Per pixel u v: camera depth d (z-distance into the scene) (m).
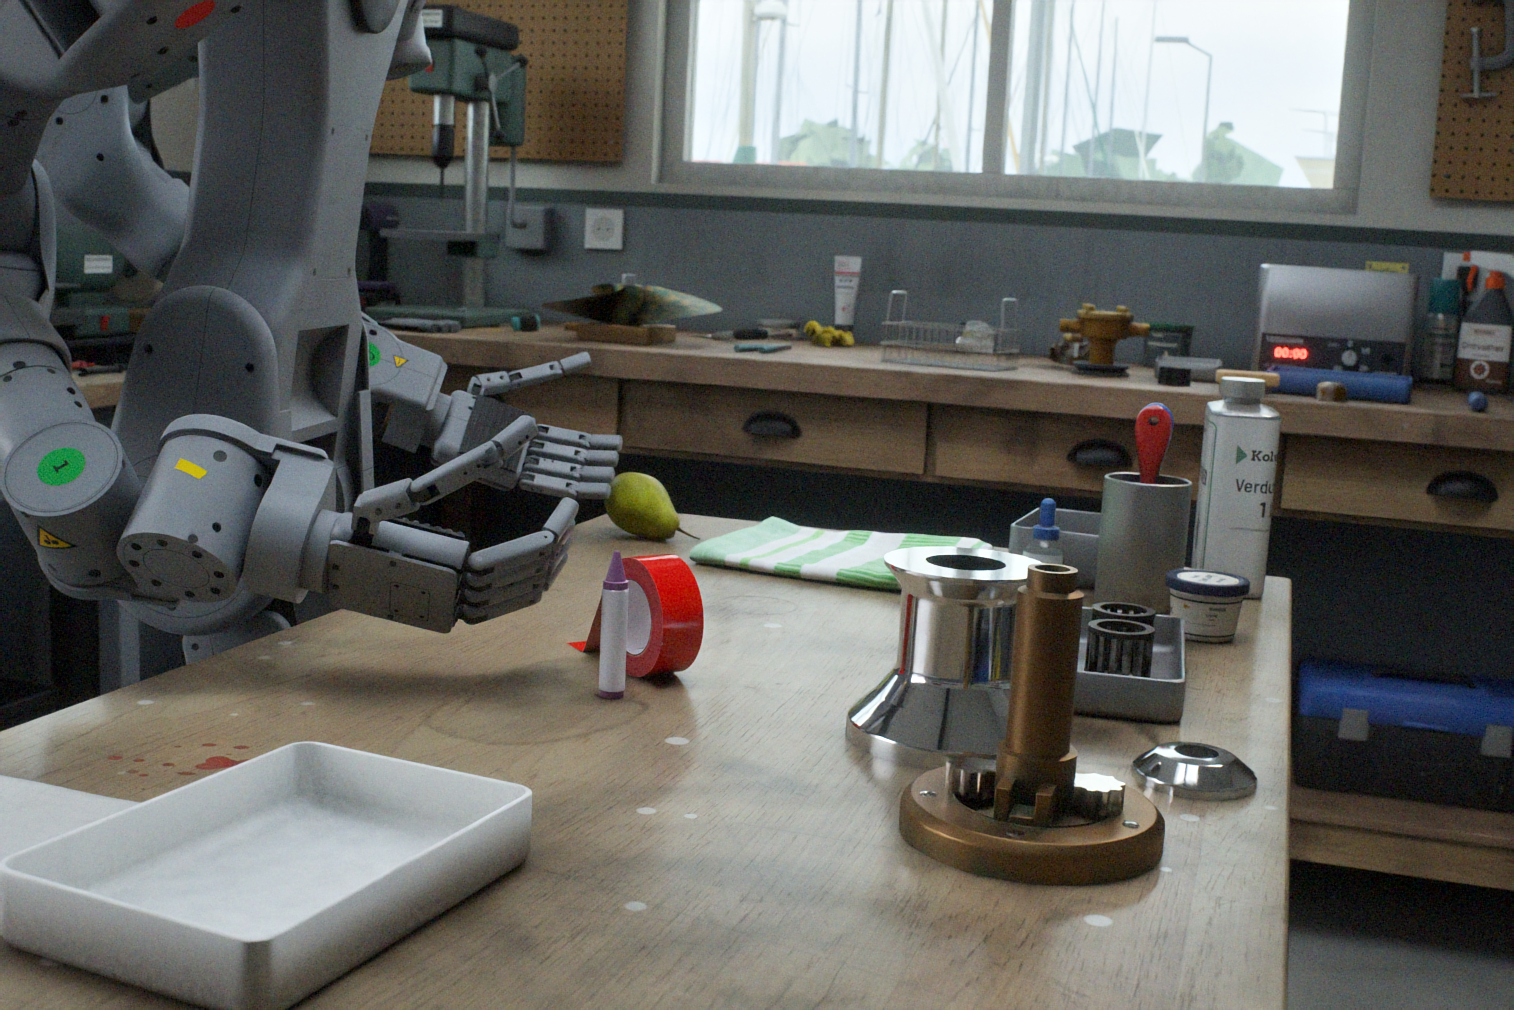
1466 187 2.865
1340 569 3.047
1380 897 2.845
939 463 2.655
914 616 0.955
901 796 0.837
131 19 0.986
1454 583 2.986
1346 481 2.460
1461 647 2.997
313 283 1.236
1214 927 0.723
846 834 0.818
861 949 0.684
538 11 3.371
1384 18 2.891
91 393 2.273
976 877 0.770
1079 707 1.048
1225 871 0.791
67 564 1.013
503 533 3.589
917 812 0.807
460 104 3.455
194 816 0.740
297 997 0.603
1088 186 3.145
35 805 0.790
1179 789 0.900
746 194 3.310
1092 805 0.804
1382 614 3.034
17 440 1.007
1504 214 2.873
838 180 3.298
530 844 0.758
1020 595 0.806
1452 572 2.984
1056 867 0.763
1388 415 2.376
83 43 0.995
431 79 3.032
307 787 0.810
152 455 1.195
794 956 0.674
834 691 1.080
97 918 0.609
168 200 1.441
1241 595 1.261
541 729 0.964
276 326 1.190
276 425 1.189
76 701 2.883
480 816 0.772
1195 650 1.243
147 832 0.712
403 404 1.473
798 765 0.923
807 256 3.287
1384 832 2.524
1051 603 0.795
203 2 1.019
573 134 3.384
